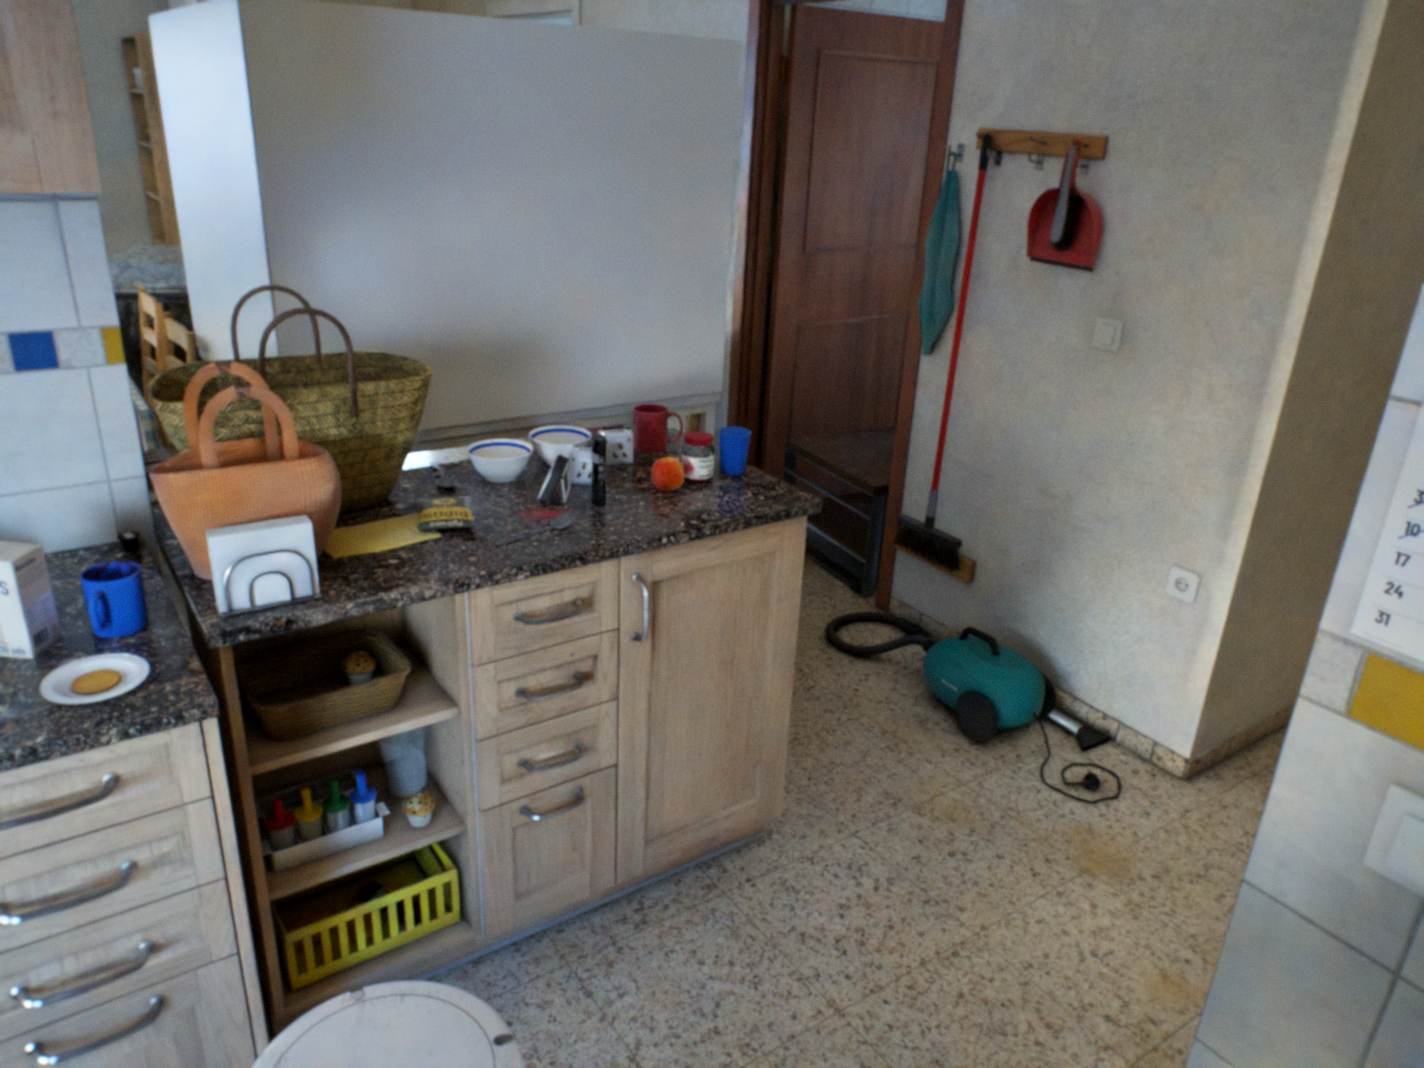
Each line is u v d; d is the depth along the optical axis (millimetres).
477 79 2585
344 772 2096
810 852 2540
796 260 4158
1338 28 2238
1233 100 2446
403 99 2504
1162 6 2544
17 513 1752
